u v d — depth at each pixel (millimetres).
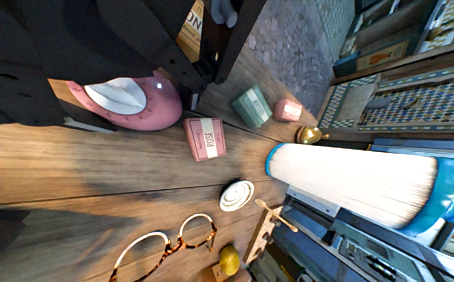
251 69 169
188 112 136
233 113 174
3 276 92
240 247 330
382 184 124
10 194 82
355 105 1766
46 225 97
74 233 109
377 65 1766
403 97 1648
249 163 234
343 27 1772
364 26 1848
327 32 1557
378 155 149
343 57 1991
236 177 224
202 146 130
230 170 208
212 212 214
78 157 96
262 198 316
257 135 222
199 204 189
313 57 1547
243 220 291
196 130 120
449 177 100
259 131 222
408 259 2079
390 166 129
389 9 1694
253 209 305
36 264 100
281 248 2190
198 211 193
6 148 76
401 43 1411
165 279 196
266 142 247
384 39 1774
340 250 1937
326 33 1550
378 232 1405
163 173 140
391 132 1619
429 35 1311
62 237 105
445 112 1368
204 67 70
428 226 102
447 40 1338
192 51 102
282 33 1112
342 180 151
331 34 1631
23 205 87
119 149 109
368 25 1685
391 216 120
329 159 173
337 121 1913
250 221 316
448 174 102
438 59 1431
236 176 223
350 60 1773
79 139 93
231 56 58
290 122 280
